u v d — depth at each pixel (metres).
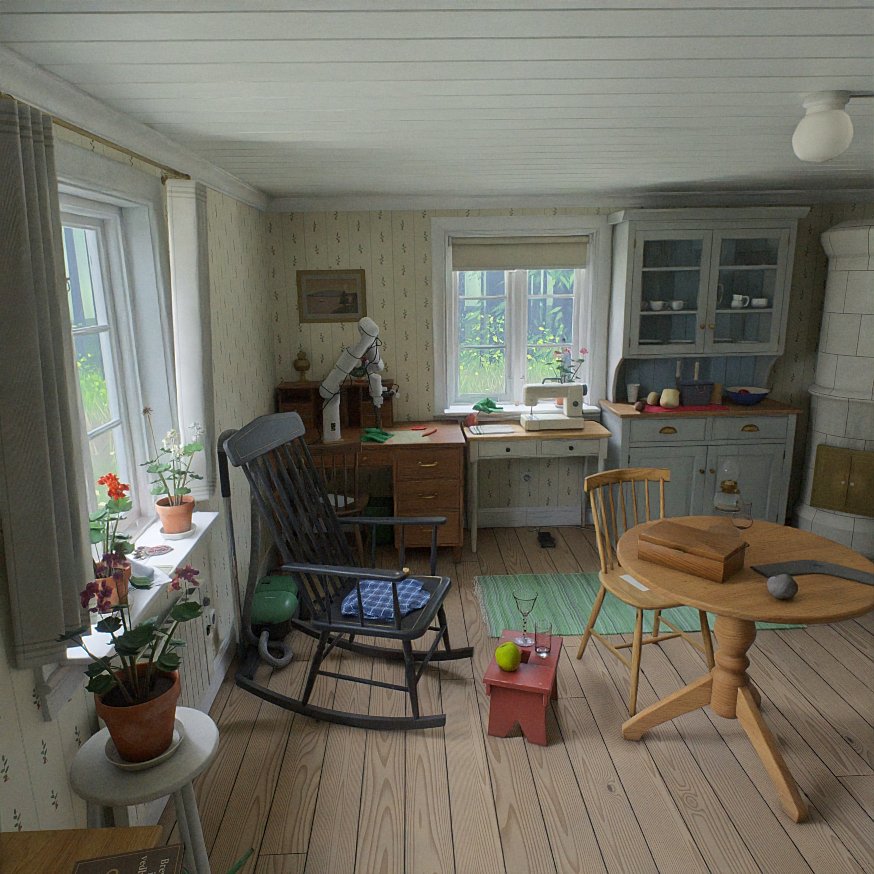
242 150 2.453
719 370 4.308
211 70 1.501
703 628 2.655
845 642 3.060
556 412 4.238
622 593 2.612
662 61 1.497
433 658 2.926
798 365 4.350
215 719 2.606
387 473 4.423
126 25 1.227
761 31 1.320
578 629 3.203
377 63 1.474
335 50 1.384
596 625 3.237
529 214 4.067
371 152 2.538
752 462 4.003
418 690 2.764
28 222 1.265
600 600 2.825
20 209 1.222
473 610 3.413
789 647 3.028
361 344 3.594
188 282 2.251
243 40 1.319
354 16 1.205
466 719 2.579
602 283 4.166
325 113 1.917
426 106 1.858
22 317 1.260
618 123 2.123
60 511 1.401
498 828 2.073
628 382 4.305
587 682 2.797
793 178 3.503
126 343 2.262
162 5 1.140
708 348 3.985
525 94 1.760
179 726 1.434
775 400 4.191
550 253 4.182
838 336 3.849
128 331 2.259
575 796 2.192
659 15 1.227
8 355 1.266
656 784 2.235
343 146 2.413
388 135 2.235
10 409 1.286
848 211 4.131
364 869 1.935
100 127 1.835
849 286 3.756
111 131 1.901
